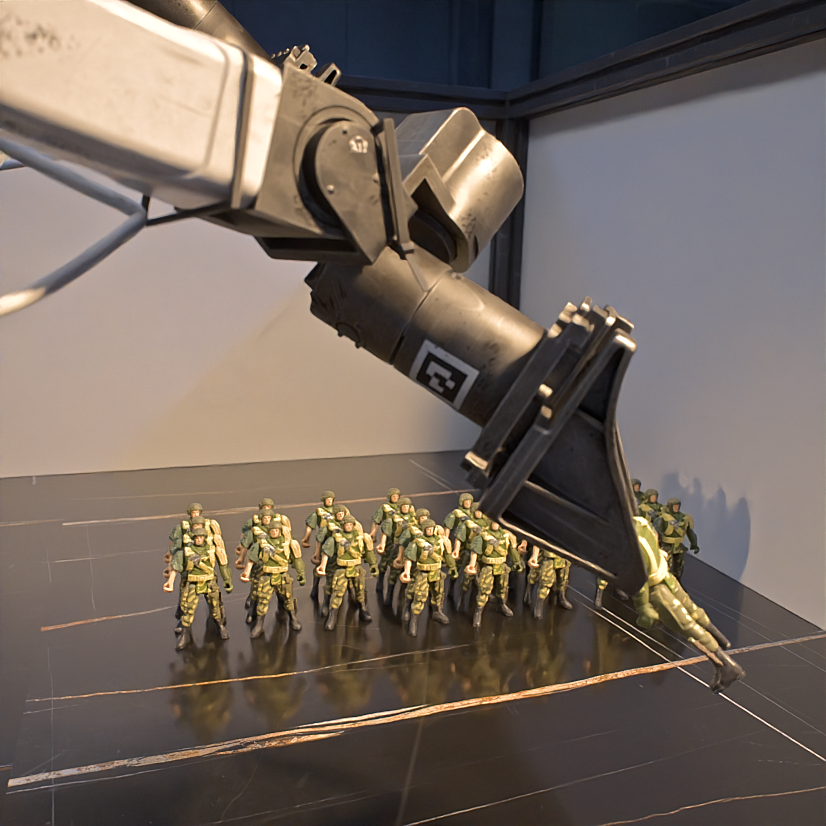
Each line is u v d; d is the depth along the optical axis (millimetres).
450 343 376
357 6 4631
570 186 1155
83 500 1066
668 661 694
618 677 666
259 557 740
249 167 309
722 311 870
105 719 588
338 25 4619
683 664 690
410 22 4742
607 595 822
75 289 1134
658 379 981
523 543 790
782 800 522
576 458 370
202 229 1173
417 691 636
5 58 255
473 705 619
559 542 381
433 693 634
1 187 1080
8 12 254
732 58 820
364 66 4710
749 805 517
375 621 751
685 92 912
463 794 519
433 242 411
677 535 810
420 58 4802
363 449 1322
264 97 309
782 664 694
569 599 810
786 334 787
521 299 1313
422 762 550
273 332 1237
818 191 744
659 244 968
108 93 278
